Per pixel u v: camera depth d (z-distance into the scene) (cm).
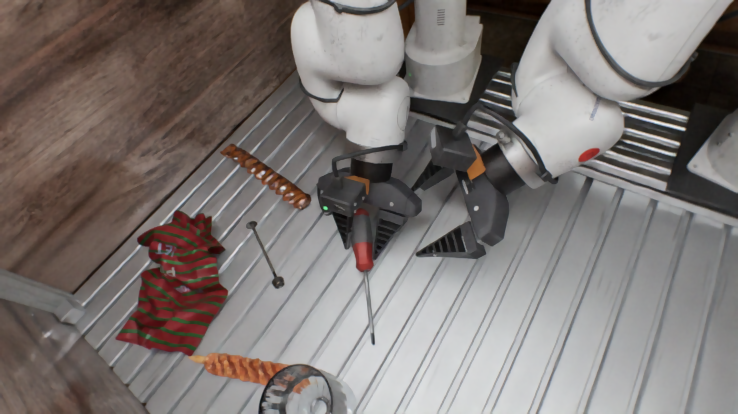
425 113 67.2
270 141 73.0
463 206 57.3
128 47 54.2
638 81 27.0
